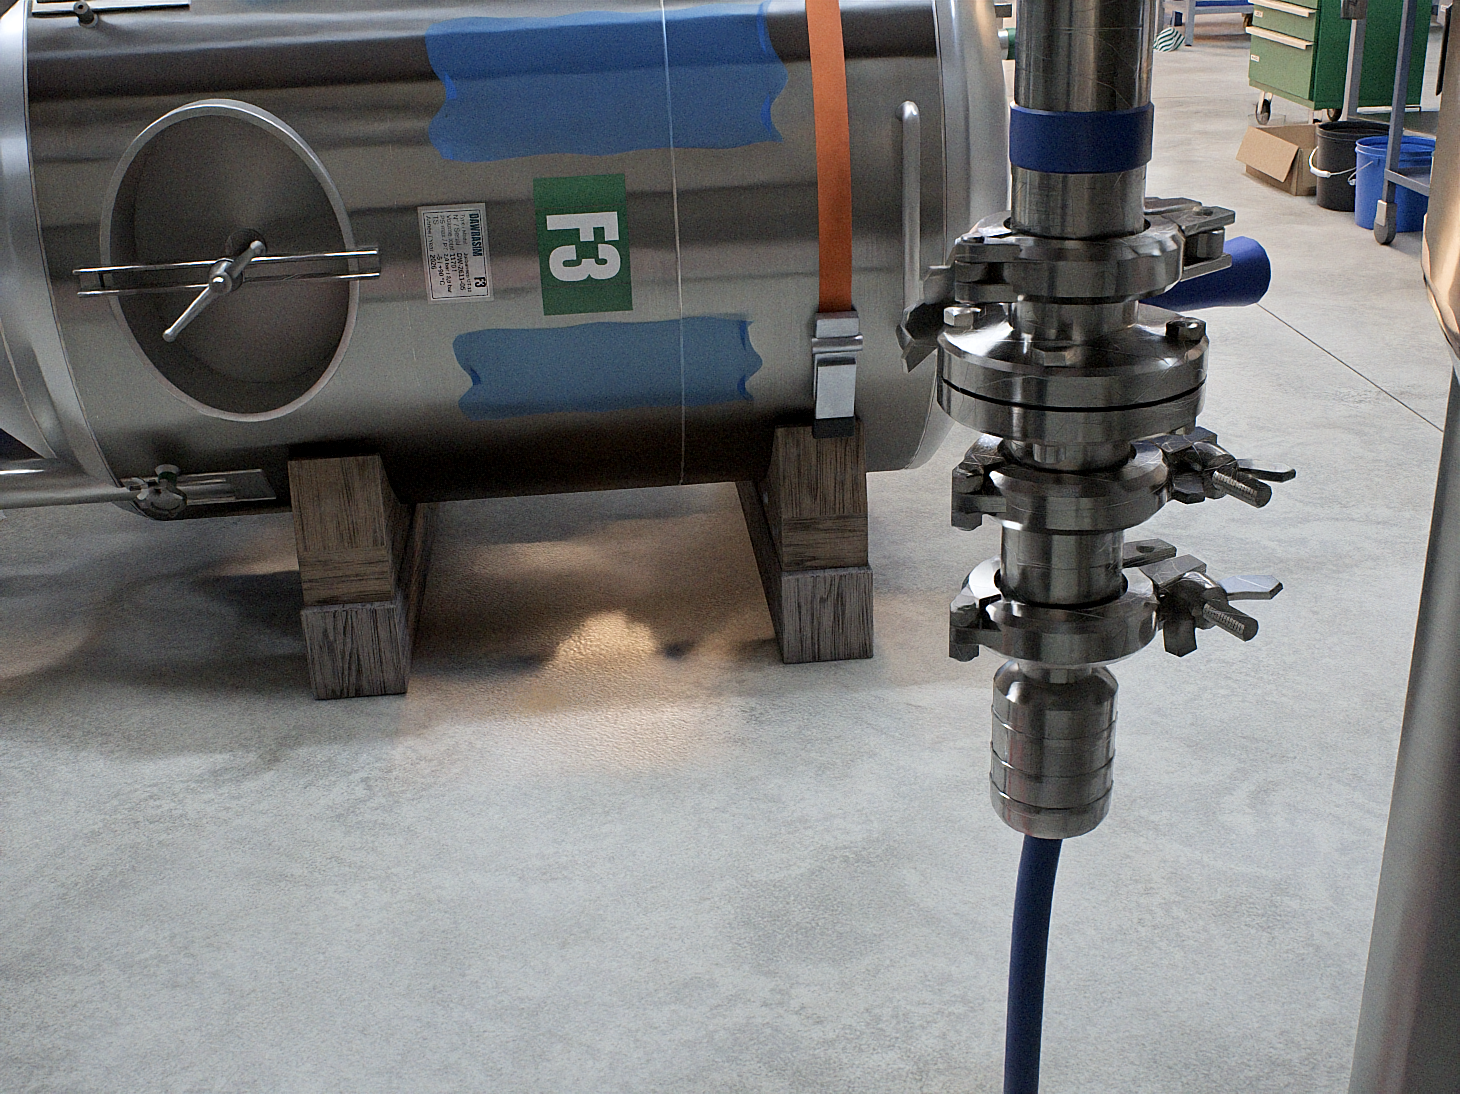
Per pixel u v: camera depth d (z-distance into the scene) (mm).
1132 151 462
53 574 3191
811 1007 1946
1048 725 531
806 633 2718
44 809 2408
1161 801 2320
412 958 2058
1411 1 4882
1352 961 1983
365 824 2342
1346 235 5295
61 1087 1862
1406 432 3631
